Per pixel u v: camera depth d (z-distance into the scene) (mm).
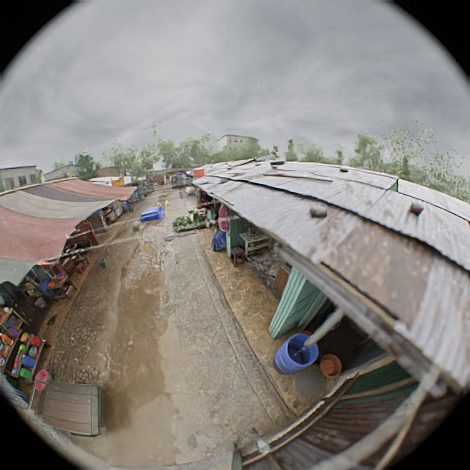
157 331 2079
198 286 3246
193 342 1978
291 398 1070
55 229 1103
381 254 663
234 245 4500
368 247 760
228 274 3638
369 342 1303
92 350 1322
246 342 2015
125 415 620
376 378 562
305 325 1989
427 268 385
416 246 532
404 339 276
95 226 5641
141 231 6143
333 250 874
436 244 387
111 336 1725
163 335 2026
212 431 707
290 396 1100
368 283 578
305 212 1367
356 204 1120
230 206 2233
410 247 555
